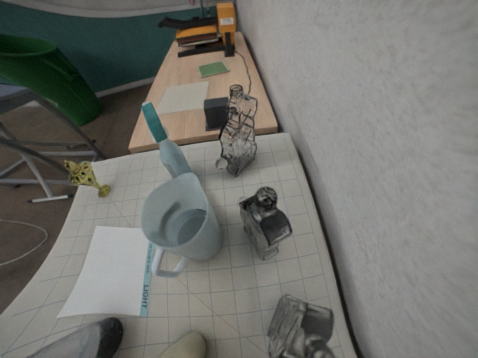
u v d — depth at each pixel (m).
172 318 0.328
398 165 0.211
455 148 0.142
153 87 0.984
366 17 0.212
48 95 1.714
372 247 0.281
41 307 0.341
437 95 0.150
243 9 1.300
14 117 2.278
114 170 0.540
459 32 0.139
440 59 0.147
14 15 1.748
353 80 0.273
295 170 0.517
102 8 1.684
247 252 0.406
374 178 0.268
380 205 0.257
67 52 1.943
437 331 0.183
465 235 0.145
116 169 0.542
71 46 1.900
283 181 0.500
